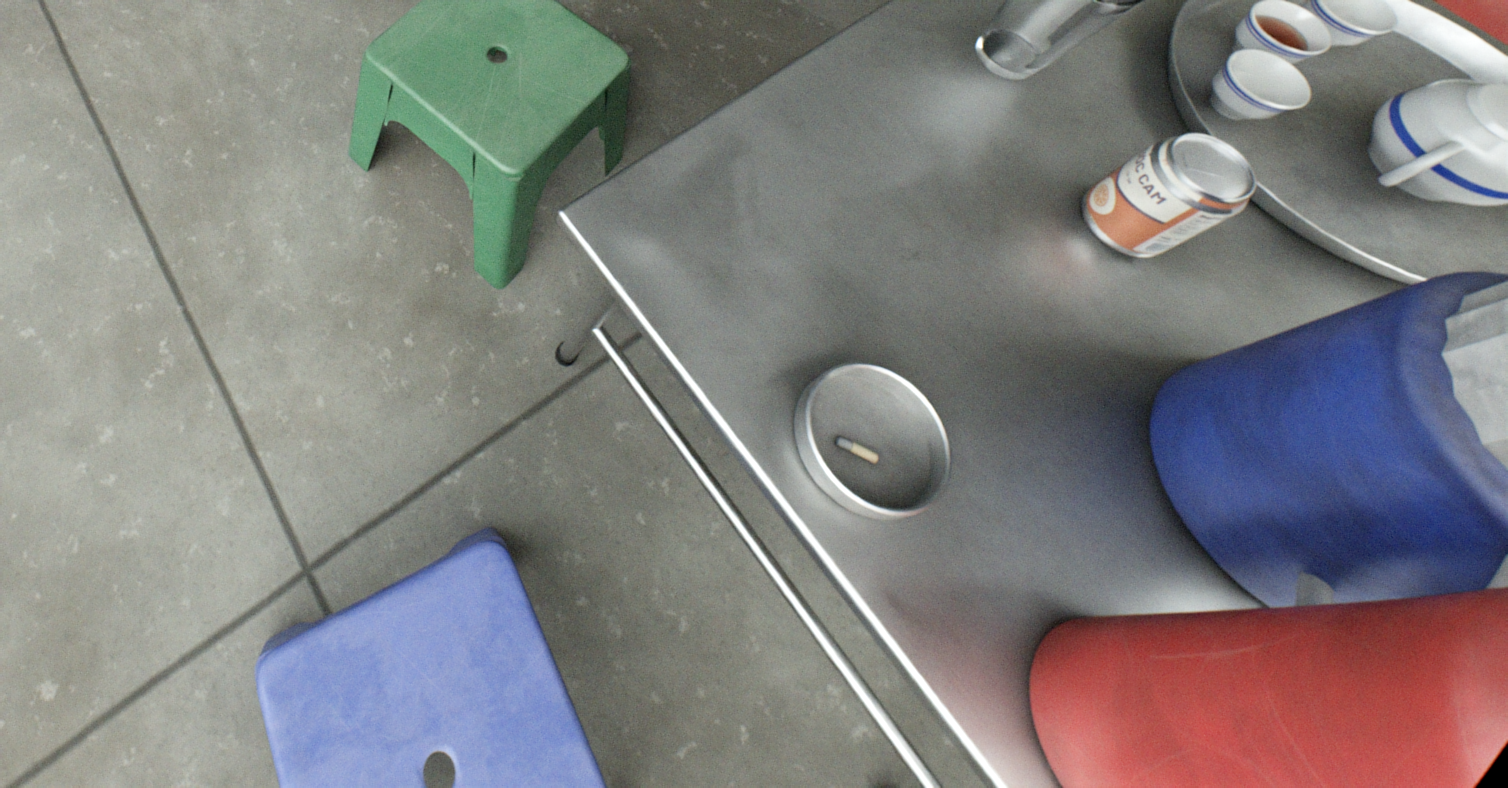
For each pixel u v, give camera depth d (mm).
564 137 1030
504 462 1047
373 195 1251
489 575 752
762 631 951
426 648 723
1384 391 493
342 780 675
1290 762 390
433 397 1090
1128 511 629
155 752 888
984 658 578
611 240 746
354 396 1090
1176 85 820
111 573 977
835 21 1439
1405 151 750
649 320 706
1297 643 408
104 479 1032
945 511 627
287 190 1254
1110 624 537
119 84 1357
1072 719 522
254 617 954
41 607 958
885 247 744
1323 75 847
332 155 1288
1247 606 597
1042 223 758
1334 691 378
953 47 867
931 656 578
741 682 925
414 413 1078
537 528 1006
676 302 715
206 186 1257
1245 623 447
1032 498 633
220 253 1198
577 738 689
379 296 1164
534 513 1015
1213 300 720
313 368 1109
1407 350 491
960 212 763
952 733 560
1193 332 704
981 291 722
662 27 1430
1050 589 601
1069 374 684
